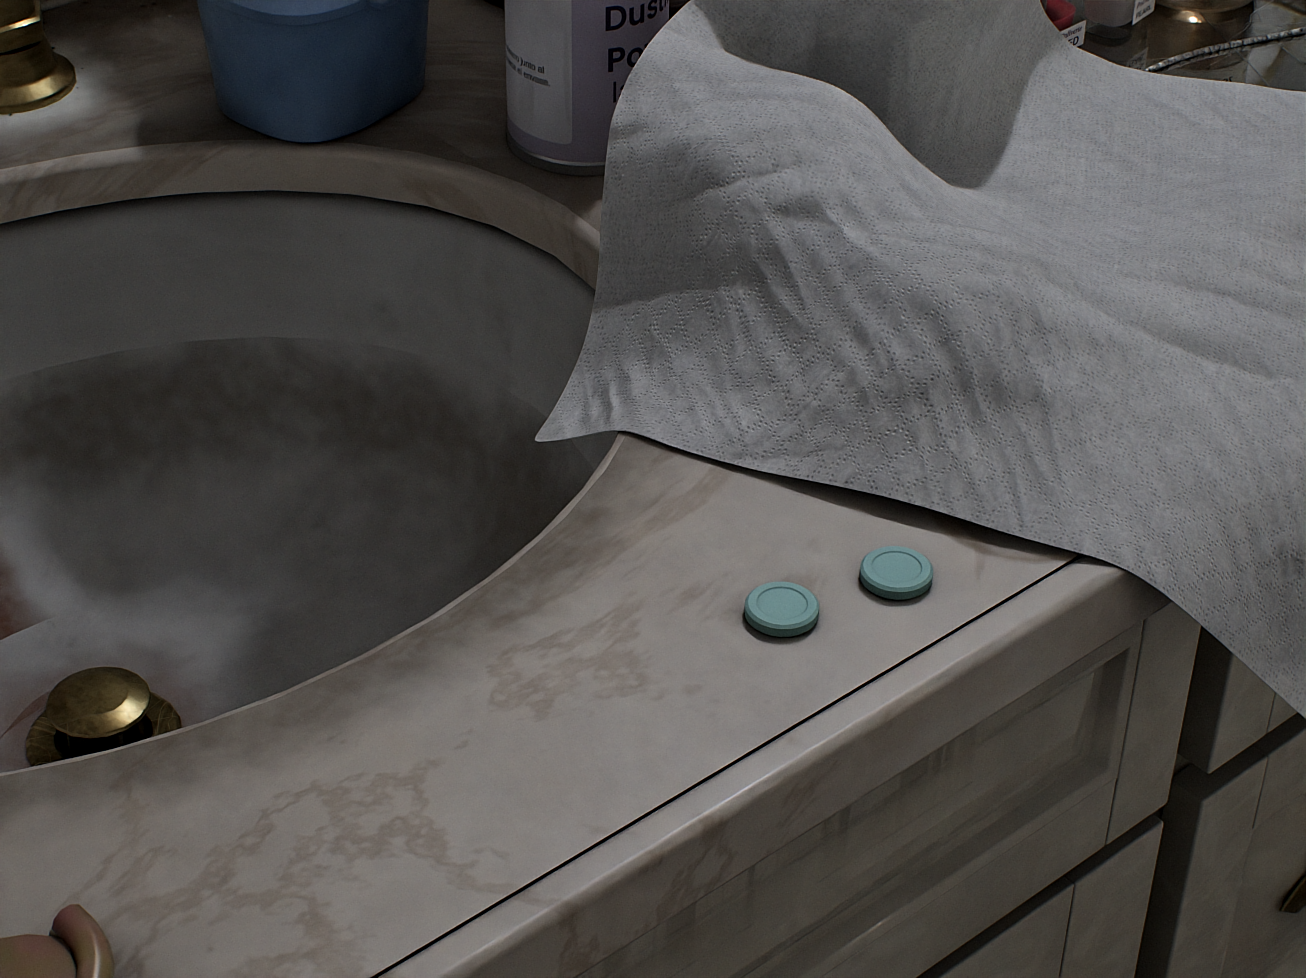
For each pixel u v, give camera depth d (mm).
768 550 790
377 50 990
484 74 1049
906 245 833
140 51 1062
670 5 1083
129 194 999
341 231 1021
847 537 796
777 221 850
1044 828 890
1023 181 951
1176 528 801
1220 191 922
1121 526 794
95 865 675
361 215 1016
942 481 801
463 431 1027
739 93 884
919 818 831
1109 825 926
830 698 733
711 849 699
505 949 655
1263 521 819
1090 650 796
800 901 802
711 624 760
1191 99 1006
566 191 971
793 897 800
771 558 787
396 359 1037
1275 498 824
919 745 750
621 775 706
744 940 789
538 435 876
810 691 736
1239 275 876
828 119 875
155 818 689
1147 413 821
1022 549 792
